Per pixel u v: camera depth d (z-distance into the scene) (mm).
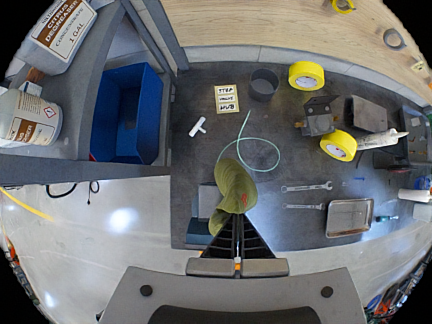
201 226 455
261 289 66
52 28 145
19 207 1747
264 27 394
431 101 362
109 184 1597
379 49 322
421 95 405
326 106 482
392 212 555
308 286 63
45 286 1672
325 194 588
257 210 602
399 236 1347
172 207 622
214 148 620
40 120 192
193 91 633
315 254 1441
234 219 132
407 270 1258
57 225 1642
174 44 471
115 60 577
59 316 1650
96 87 276
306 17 320
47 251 1656
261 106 615
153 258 1541
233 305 60
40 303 1741
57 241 1638
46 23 113
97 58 258
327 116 487
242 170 335
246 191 226
